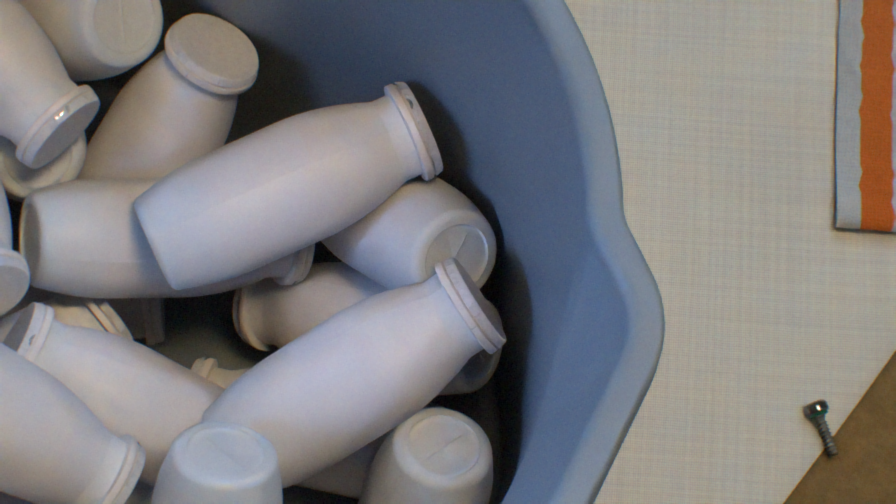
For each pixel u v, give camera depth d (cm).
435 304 75.9
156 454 78.9
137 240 79.6
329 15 79.0
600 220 63.9
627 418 61.7
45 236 78.6
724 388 89.6
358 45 79.7
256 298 86.0
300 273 83.4
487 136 76.2
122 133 82.7
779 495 88.0
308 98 85.7
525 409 79.0
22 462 74.0
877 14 95.4
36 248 79.8
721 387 89.7
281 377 76.1
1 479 74.5
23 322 79.1
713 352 90.2
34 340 77.5
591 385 64.7
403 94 78.0
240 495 72.1
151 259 79.9
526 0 66.7
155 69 81.9
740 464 88.5
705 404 89.4
